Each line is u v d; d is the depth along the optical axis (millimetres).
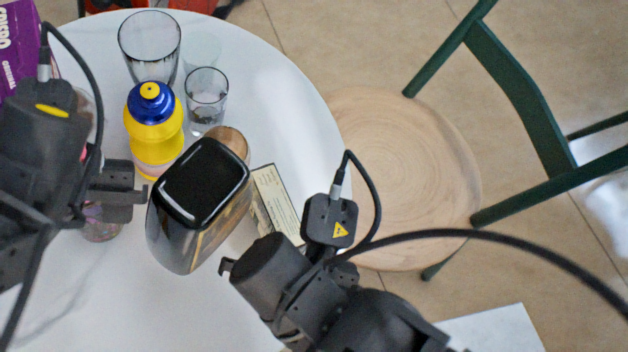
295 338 409
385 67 1673
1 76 548
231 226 555
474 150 1536
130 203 463
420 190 991
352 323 360
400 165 1016
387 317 352
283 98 781
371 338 346
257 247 443
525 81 848
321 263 408
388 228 957
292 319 392
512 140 1549
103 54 822
